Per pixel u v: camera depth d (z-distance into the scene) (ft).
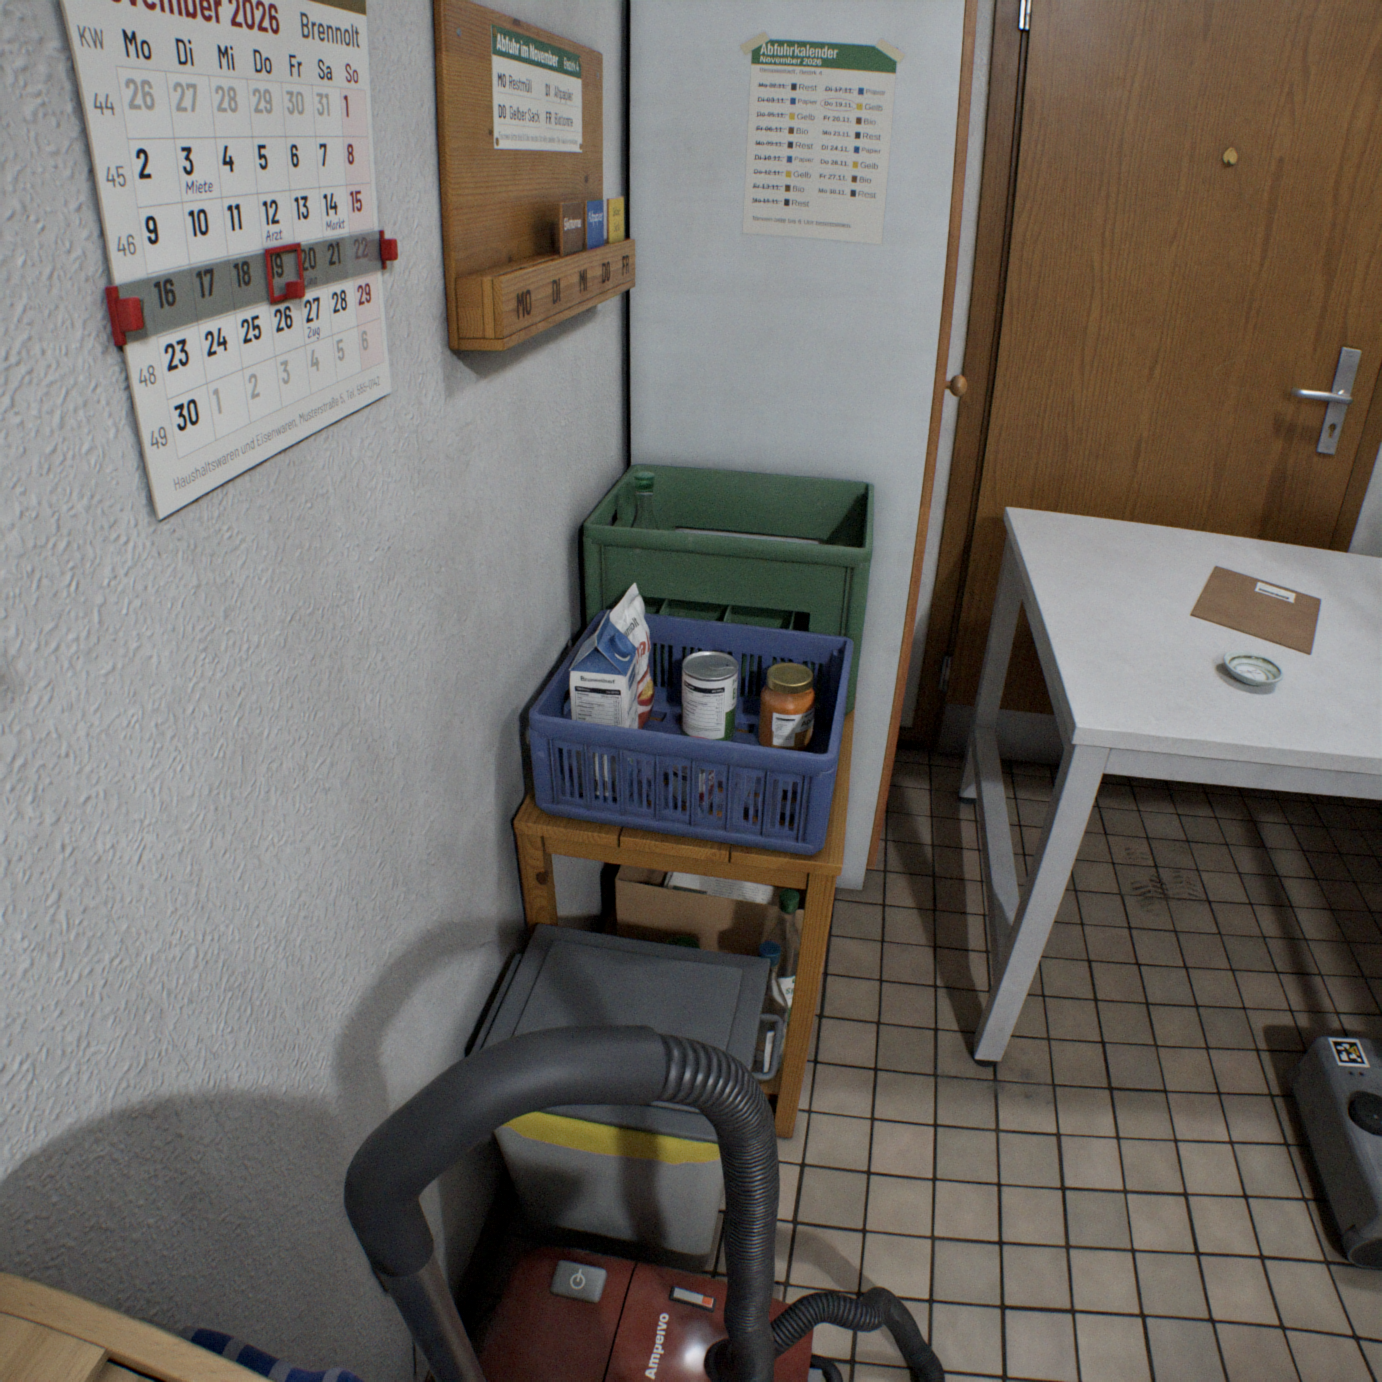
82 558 1.430
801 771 3.399
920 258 4.279
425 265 2.536
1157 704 3.930
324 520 2.225
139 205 1.388
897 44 3.780
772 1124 1.754
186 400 1.621
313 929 2.350
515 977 3.726
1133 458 6.210
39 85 1.154
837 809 3.884
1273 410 5.802
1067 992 5.470
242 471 1.837
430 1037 3.207
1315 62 4.671
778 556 4.122
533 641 3.970
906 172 4.081
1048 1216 4.131
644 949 3.886
